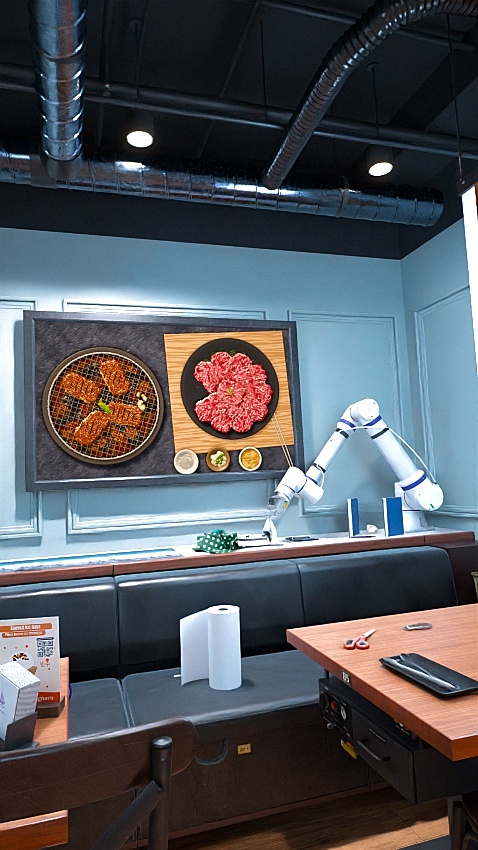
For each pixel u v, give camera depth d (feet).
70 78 6.185
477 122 9.378
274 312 11.343
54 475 9.554
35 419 9.537
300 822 6.463
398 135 9.344
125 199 10.656
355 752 5.174
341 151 11.434
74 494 9.799
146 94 8.075
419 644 5.251
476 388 10.156
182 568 8.614
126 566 8.362
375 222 12.286
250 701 6.317
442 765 4.187
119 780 2.508
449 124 9.396
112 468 9.853
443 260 10.970
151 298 10.611
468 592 9.340
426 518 11.662
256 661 7.659
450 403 10.856
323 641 5.488
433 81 9.247
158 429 10.165
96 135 9.525
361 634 5.662
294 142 7.814
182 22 8.017
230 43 8.448
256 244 11.377
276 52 8.672
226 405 10.597
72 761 2.429
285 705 6.280
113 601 7.604
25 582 7.929
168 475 10.106
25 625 4.098
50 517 9.684
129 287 10.506
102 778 2.477
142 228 10.698
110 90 7.941
